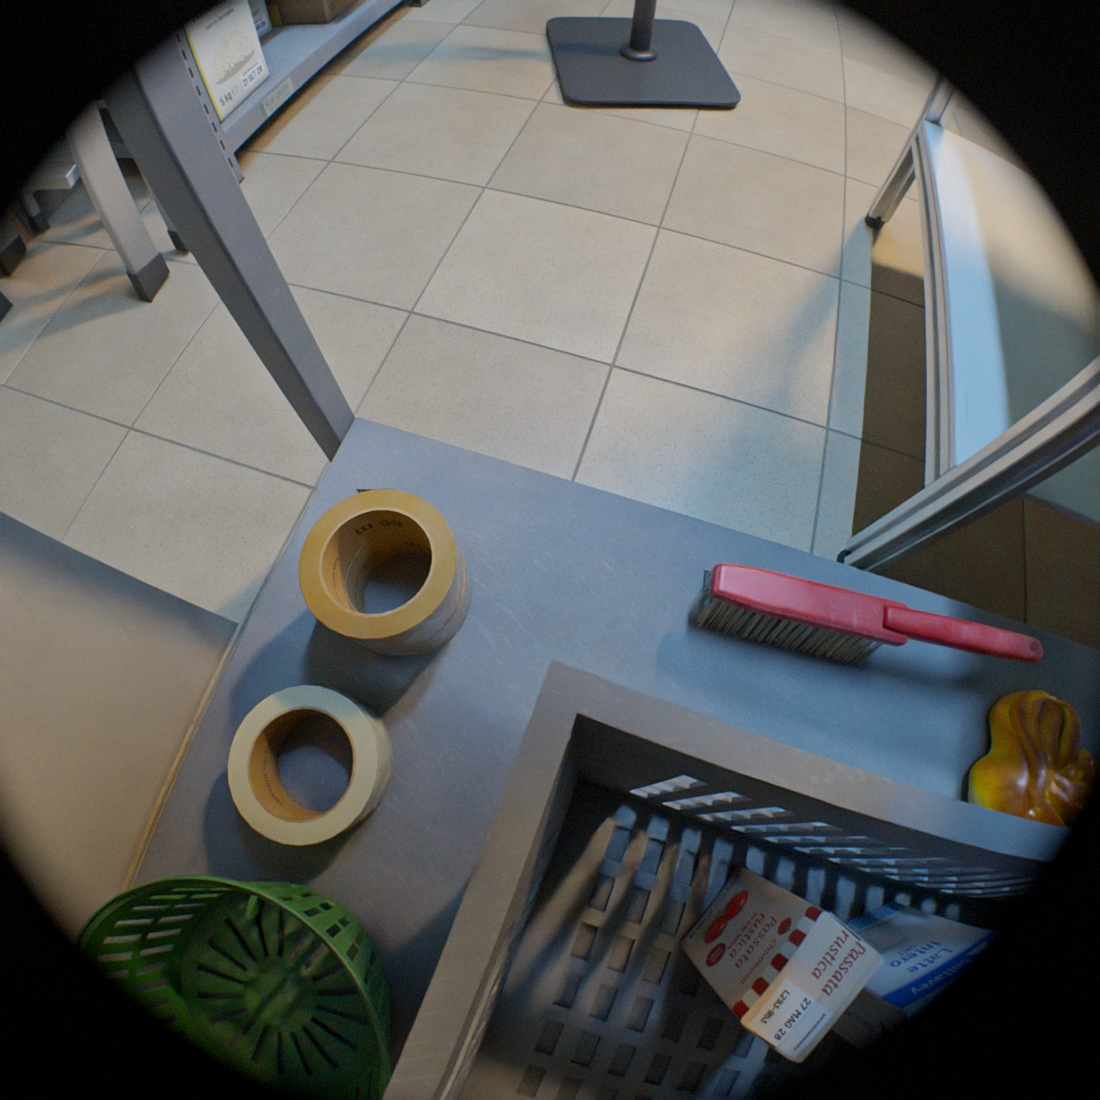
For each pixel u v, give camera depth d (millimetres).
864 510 719
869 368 810
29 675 372
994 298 570
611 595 467
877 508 720
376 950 355
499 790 409
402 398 779
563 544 484
